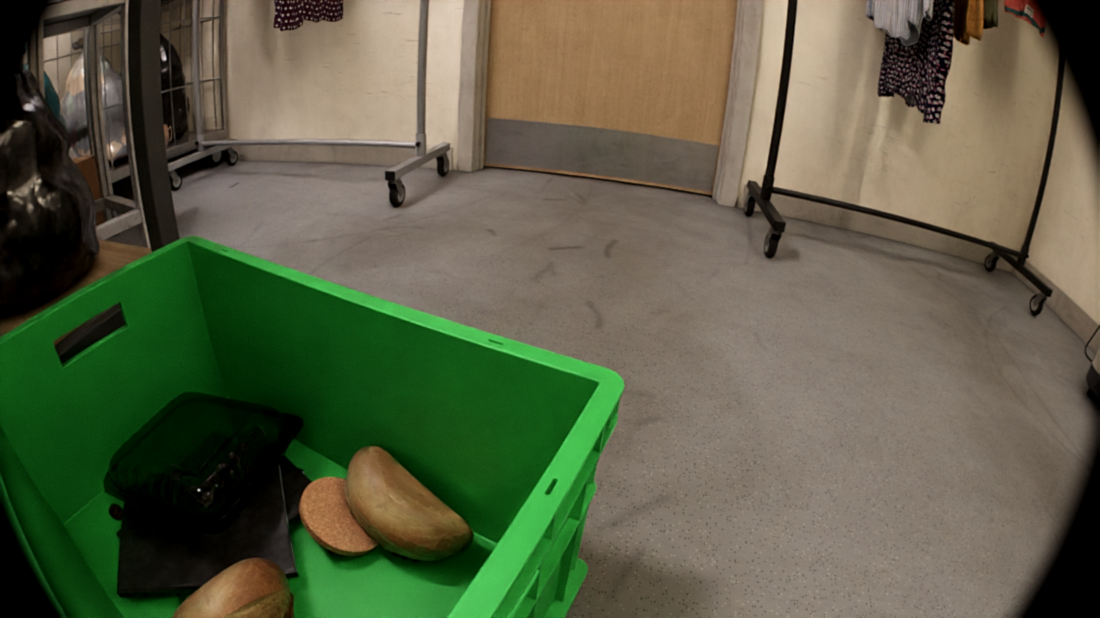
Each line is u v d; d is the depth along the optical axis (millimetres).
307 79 1848
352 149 1949
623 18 1603
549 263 1202
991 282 1389
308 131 1956
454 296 1033
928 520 527
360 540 477
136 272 490
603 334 941
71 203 501
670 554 524
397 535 438
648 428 720
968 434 681
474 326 938
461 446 469
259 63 1846
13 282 423
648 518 573
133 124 535
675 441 697
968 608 380
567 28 1659
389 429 509
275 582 368
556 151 1881
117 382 482
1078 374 838
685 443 694
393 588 452
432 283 1077
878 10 1152
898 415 742
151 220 605
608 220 1498
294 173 1848
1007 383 818
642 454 673
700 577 494
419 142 1565
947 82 1322
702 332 967
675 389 805
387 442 521
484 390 424
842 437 699
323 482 513
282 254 1168
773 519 564
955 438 675
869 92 1442
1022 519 481
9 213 402
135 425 515
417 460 511
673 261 1263
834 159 1588
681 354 896
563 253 1259
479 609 205
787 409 764
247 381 622
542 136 1865
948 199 1517
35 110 426
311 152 1990
